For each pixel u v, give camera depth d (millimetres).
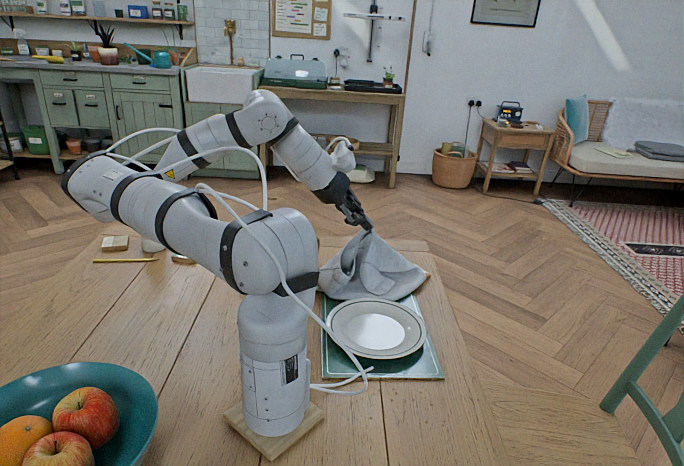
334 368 789
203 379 753
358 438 665
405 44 3855
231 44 3832
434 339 887
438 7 3719
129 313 903
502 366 1940
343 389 753
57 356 779
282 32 3806
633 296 2535
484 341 2089
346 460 630
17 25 3779
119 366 649
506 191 4072
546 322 2256
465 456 647
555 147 3904
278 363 579
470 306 2347
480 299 2413
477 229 3256
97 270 1042
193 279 1032
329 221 3224
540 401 1151
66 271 1029
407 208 3545
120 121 3589
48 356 778
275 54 3896
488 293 2473
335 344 847
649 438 1625
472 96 4056
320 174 839
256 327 555
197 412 690
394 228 3182
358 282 1042
